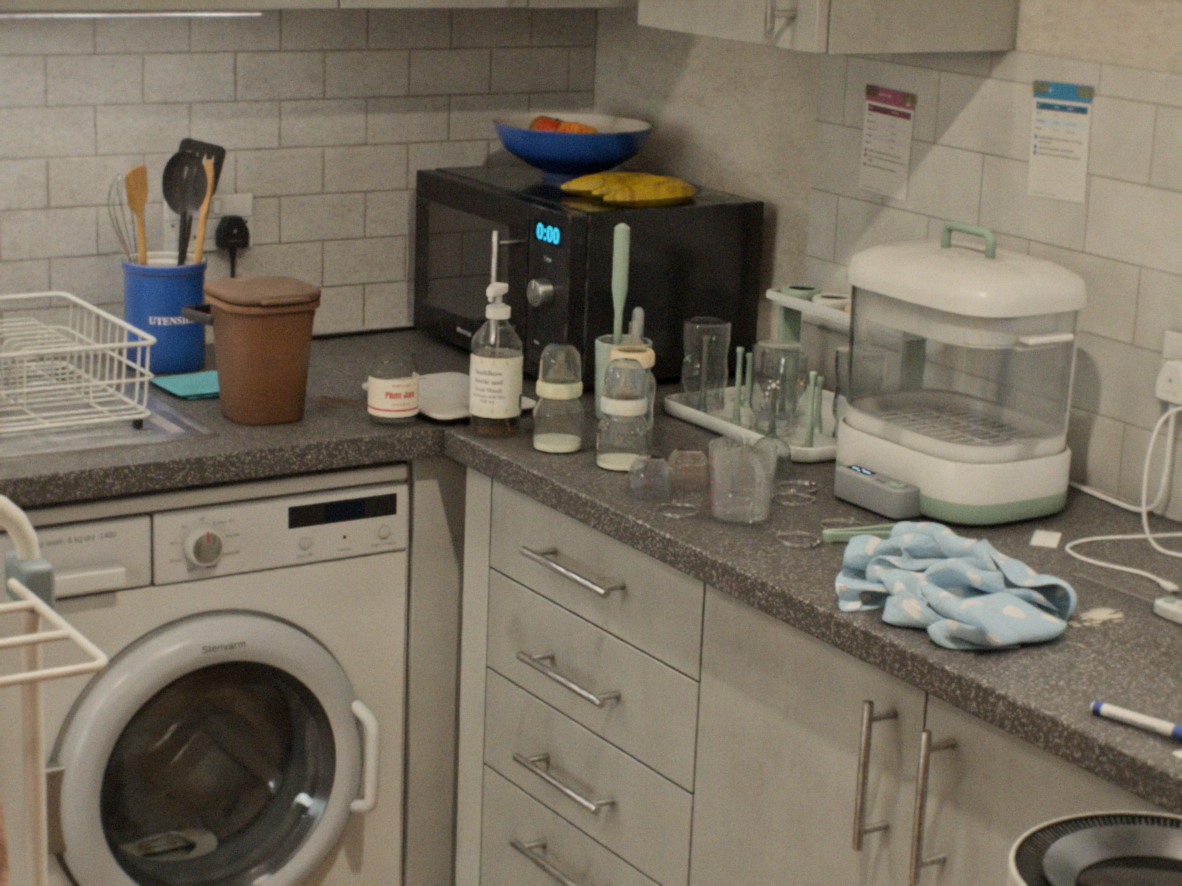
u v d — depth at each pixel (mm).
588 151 3505
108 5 3064
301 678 3140
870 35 2890
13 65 3344
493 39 3760
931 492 2798
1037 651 2373
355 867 3312
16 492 2849
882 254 2856
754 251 3479
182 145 3439
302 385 3152
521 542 3087
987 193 3087
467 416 3174
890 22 2902
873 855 2514
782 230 3490
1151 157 2833
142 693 3008
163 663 3017
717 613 2717
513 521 3099
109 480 2912
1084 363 2967
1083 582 2604
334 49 3612
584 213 3304
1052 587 2487
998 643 2353
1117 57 2877
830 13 2850
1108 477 2952
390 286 3765
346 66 3630
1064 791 2248
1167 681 2302
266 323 3087
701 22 3045
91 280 3485
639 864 2921
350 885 3314
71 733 2996
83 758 2988
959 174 3130
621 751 2931
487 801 3244
